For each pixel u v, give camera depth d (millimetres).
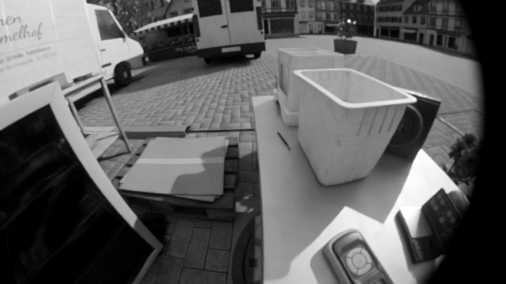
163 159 1054
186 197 761
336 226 226
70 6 2314
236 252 597
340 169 279
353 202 256
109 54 3700
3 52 1245
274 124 606
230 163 967
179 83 3587
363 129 224
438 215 106
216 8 4003
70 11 2342
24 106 217
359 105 200
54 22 2048
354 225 212
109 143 1231
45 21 1864
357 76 350
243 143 1353
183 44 9681
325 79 410
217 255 596
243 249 605
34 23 1666
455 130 632
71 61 2553
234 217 730
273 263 203
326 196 294
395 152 312
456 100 972
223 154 1021
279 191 342
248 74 3433
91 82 1053
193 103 2351
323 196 297
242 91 2508
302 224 255
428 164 229
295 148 463
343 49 5095
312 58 470
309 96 351
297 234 240
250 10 3909
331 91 421
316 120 330
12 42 1360
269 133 559
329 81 410
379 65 3144
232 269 526
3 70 1285
